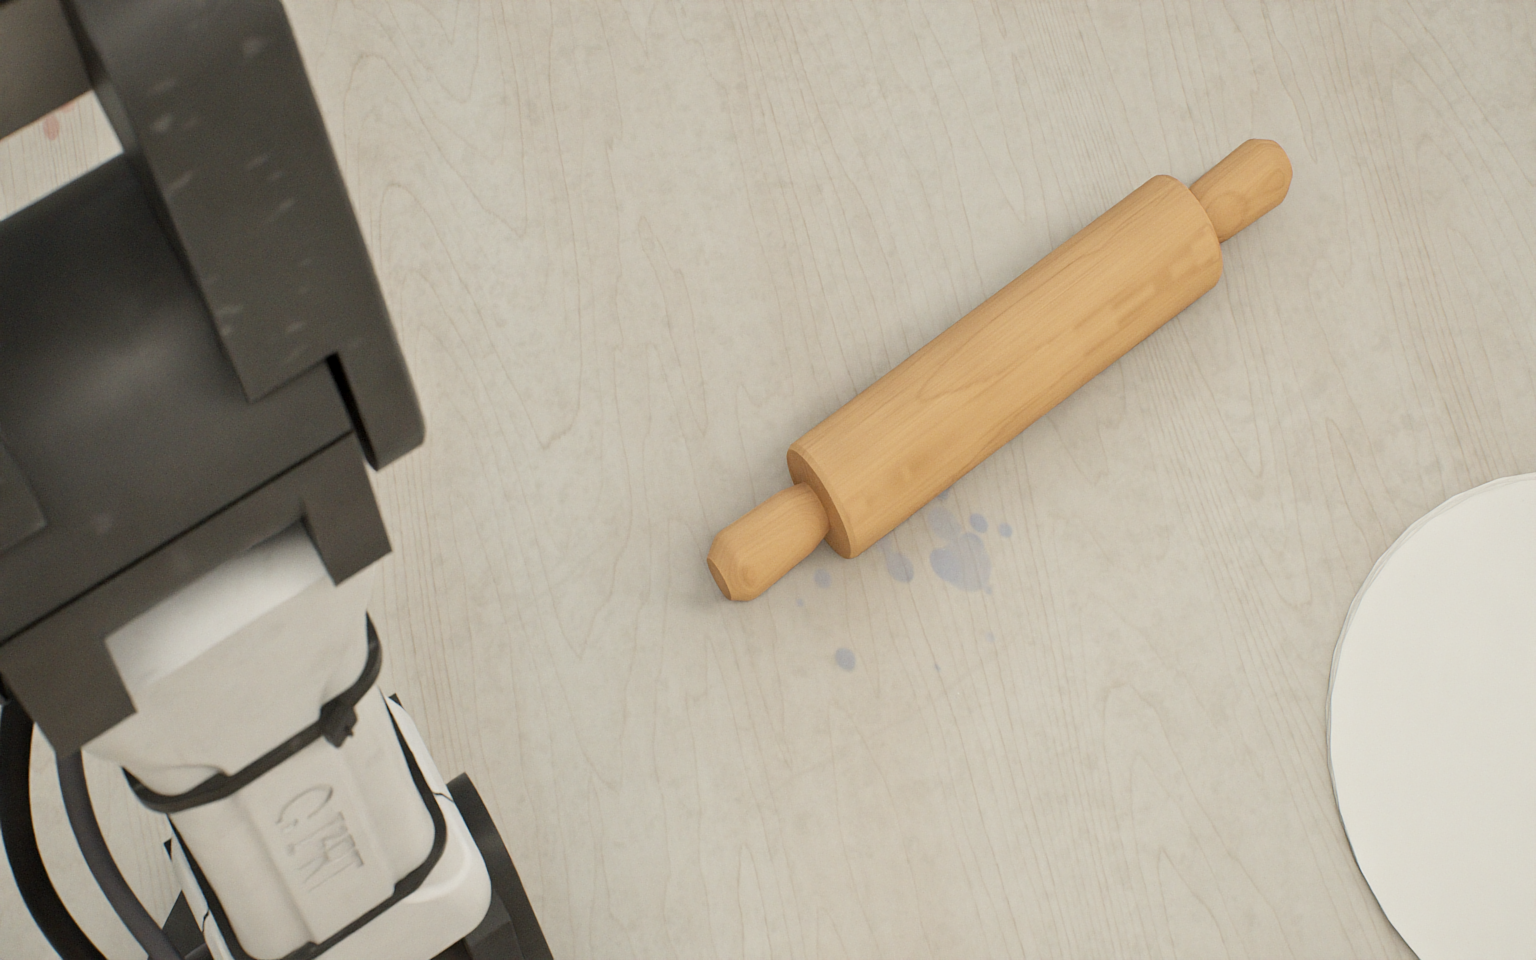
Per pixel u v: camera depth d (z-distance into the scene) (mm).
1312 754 823
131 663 467
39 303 419
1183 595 842
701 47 920
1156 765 821
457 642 838
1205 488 856
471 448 863
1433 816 813
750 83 915
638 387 871
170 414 421
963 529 851
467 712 829
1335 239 890
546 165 903
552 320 880
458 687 832
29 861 597
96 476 418
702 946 801
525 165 903
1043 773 821
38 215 432
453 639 838
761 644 837
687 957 799
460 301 883
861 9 926
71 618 428
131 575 430
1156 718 827
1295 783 819
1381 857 808
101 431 417
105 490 420
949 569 846
